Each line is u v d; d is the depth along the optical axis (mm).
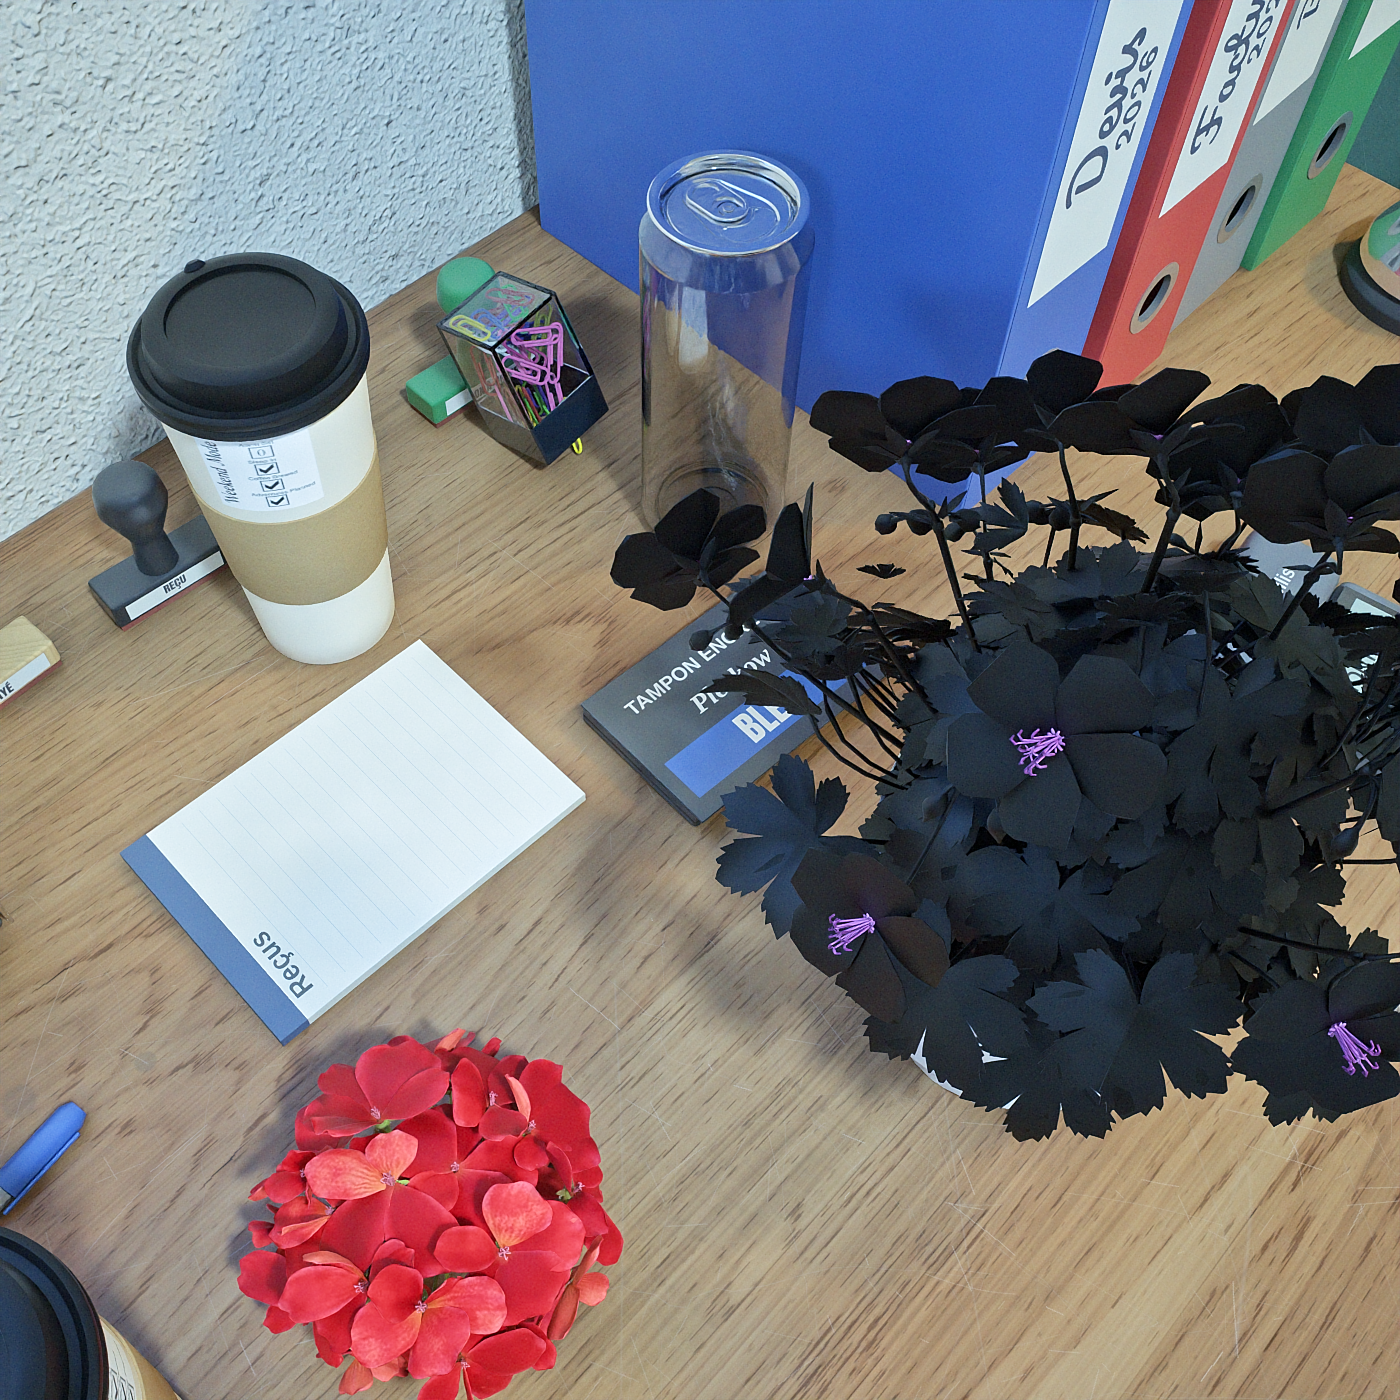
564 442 678
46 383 641
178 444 519
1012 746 312
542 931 564
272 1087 528
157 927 561
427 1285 492
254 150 650
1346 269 774
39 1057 532
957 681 397
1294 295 773
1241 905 382
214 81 614
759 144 626
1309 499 308
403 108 700
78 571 655
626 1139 520
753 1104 528
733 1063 536
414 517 676
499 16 710
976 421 346
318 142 674
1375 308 757
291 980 545
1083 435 320
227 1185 509
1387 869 585
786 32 576
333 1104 460
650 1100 528
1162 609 346
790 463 699
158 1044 536
